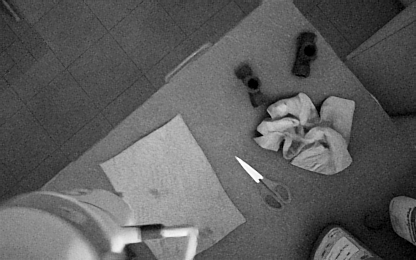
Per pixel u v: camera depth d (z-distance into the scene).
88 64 1.542
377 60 1.177
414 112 1.209
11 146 1.572
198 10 1.503
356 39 1.452
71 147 1.550
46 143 1.559
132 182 0.610
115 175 0.611
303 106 0.564
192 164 0.601
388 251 0.579
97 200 0.190
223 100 0.599
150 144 0.606
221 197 0.597
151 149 0.607
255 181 0.595
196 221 0.602
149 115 0.609
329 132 0.536
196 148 0.599
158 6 1.516
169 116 0.606
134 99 1.527
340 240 0.508
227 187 0.599
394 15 1.440
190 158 0.601
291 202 0.591
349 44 1.455
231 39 0.597
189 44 1.507
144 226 0.183
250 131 0.596
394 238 0.578
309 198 0.589
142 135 0.610
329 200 0.586
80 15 1.543
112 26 1.532
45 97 1.558
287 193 0.591
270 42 0.592
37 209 0.140
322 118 0.560
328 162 0.577
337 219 0.585
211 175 0.598
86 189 0.204
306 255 0.590
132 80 1.527
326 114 0.562
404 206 0.530
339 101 0.580
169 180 0.605
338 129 0.582
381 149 0.579
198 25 1.503
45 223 0.132
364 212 0.582
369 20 1.448
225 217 0.597
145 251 0.611
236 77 0.597
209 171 0.598
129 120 0.612
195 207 0.602
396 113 1.332
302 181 0.589
